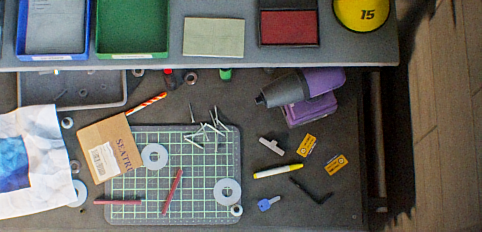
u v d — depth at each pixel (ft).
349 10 4.254
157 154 5.363
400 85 5.916
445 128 4.649
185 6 4.412
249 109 5.453
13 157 5.340
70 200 5.275
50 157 5.284
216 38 4.346
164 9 4.397
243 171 5.348
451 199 4.524
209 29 4.358
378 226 6.885
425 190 5.160
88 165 5.354
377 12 4.230
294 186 5.324
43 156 5.271
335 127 5.424
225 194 5.299
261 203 5.288
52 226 5.251
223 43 4.339
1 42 4.332
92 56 4.340
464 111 4.250
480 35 3.937
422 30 5.183
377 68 5.733
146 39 4.354
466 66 4.197
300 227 5.270
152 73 5.514
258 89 5.487
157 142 5.383
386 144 6.498
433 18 4.885
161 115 5.441
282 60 4.337
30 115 5.314
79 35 4.352
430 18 4.961
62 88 5.472
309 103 5.166
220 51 4.328
